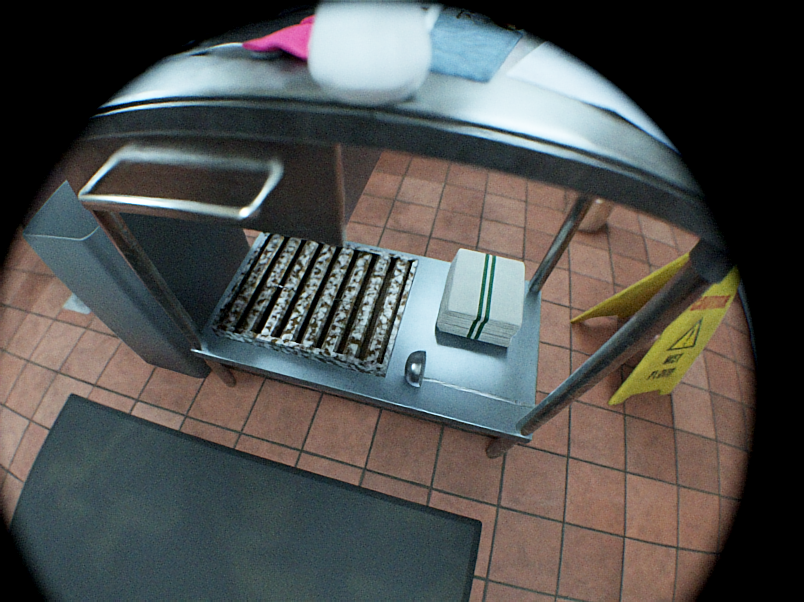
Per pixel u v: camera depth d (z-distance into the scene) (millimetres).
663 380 1064
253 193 376
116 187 411
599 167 242
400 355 912
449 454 1054
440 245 1436
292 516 966
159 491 989
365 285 1010
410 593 883
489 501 994
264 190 359
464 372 891
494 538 951
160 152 349
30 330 1257
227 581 889
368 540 941
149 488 992
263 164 339
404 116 256
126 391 1137
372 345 875
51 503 958
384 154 1736
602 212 1382
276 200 378
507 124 240
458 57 289
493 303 884
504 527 961
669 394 1144
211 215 352
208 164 352
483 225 1497
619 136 240
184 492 990
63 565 880
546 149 246
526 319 966
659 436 1076
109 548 912
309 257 1009
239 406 1117
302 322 912
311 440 1070
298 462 1042
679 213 245
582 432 1083
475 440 1073
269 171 345
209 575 894
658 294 386
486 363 903
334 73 219
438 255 1410
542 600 875
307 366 896
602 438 1074
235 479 1009
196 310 1006
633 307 1168
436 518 966
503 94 260
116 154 360
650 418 1104
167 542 927
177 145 337
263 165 340
